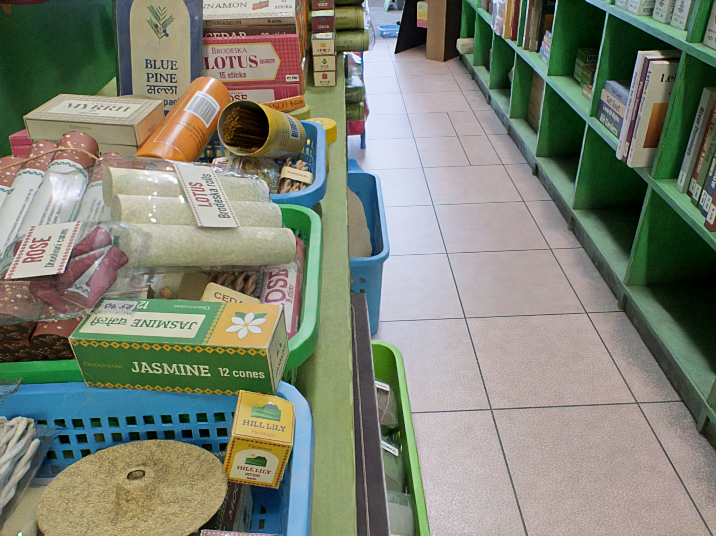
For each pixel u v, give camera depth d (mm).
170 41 906
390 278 1844
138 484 304
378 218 1586
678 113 1371
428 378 1476
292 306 474
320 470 418
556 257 1914
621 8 1612
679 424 1332
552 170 2274
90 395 371
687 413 1358
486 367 1502
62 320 411
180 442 354
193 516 301
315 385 488
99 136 629
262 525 384
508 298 1740
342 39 1352
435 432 1334
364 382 728
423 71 3730
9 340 411
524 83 2666
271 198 586
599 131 1759
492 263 1897
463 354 1545
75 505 308
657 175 1456
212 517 320
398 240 2032
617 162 1919
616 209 2003
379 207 1575
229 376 354
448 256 1939
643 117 1450
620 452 1273
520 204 2222
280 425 330
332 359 513
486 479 1227
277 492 395
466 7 3738
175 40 908
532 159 2465
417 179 2429
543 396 1415
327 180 813
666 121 1389
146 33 887
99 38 1214
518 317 1665
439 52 3881
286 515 301
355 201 1560
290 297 480
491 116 3018
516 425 1344
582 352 1538
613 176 1946
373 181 1751
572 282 1797
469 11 3751
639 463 1249
